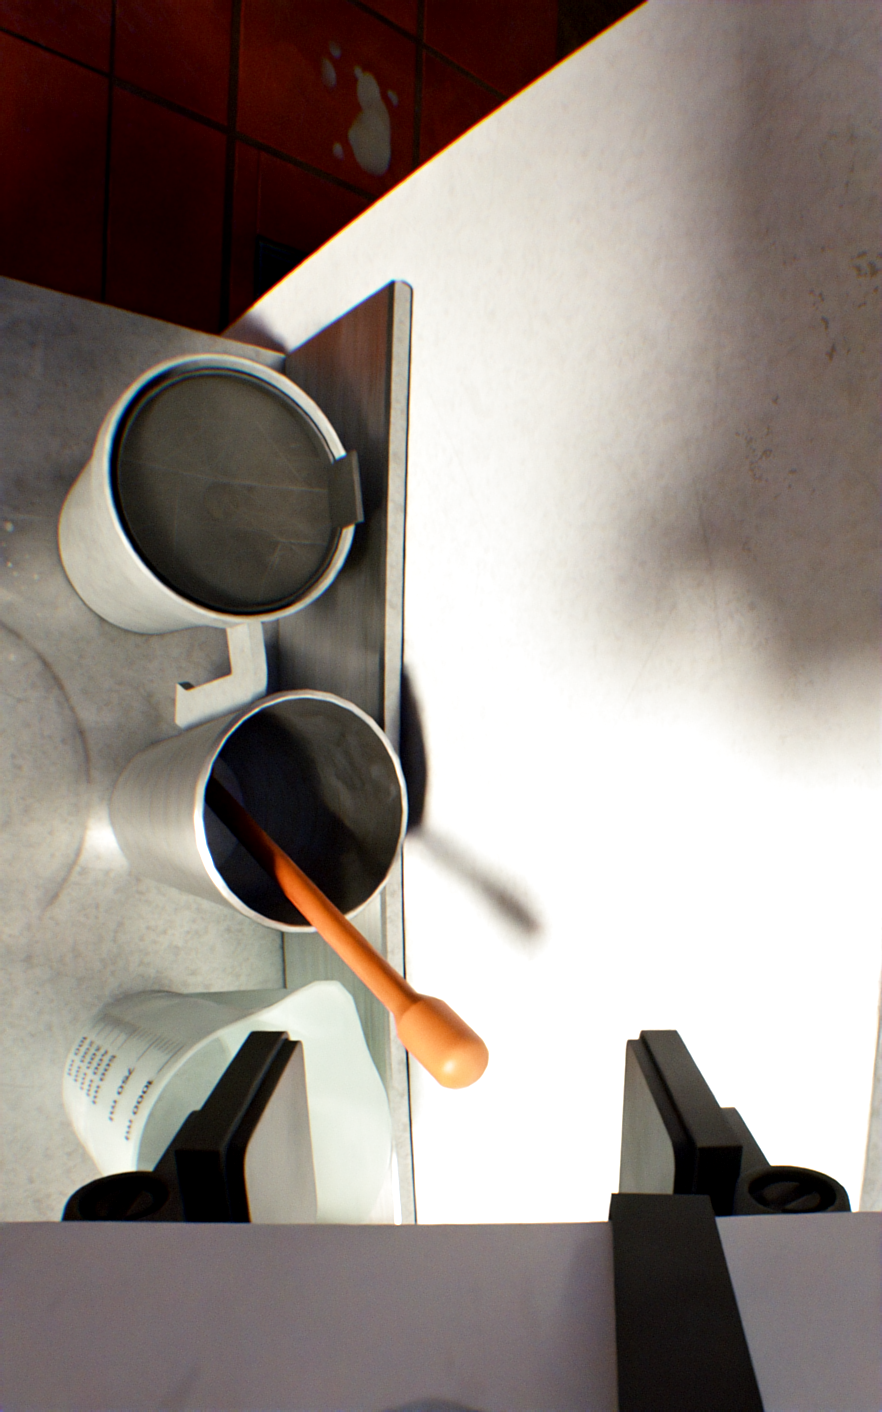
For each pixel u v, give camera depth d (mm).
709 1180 100
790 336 247
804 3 218
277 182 1122
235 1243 56
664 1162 106
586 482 311
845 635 255
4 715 358
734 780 291
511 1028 384
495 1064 395
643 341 283
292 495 350
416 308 360
